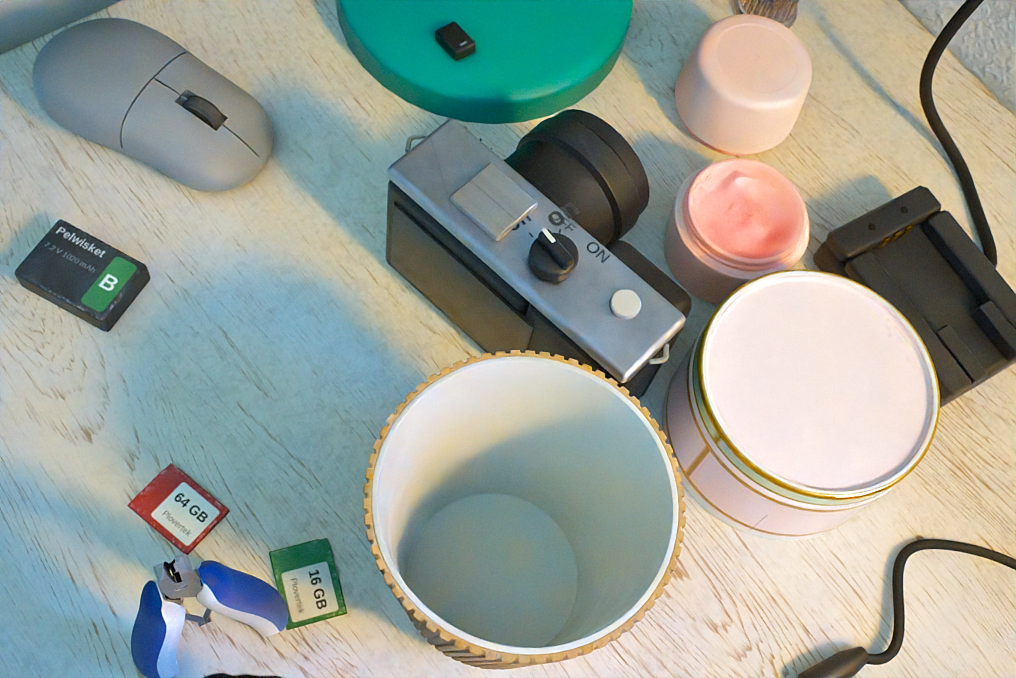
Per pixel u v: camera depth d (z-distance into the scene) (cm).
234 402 48.3
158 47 50.9
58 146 52.3
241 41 55.9
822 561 48.7
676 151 56.5
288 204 52.5
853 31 61.2
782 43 54.7
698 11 60.4
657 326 43.5
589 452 42.0
